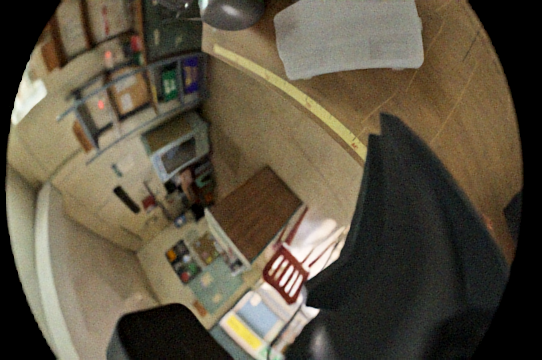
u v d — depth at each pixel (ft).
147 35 2.204
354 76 0.493
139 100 4.478
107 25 1.545
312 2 0.401
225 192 10.633
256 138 5.262
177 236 12.208
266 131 4.731
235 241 3.899
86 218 4.374
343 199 3.806
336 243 4.611
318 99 0.678
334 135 0.715
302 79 0.677
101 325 2.177
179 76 4.229
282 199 4.985
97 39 1.560
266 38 0.663
